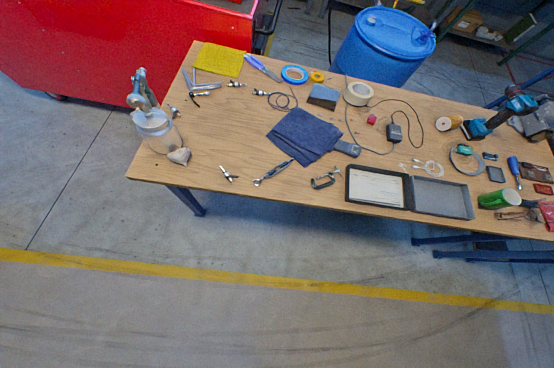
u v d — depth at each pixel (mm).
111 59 1167
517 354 1550
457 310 1595
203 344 1249
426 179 866
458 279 1692
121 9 908
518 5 2799
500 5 2820
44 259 1267
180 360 1203
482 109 1138
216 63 918
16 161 1445
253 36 1019
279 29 2488
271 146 812
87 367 1125
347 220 1715
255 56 984
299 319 1386
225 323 1307
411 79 2574
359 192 798
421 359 1425
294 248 1555
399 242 1723
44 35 1069
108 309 1232
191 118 797
